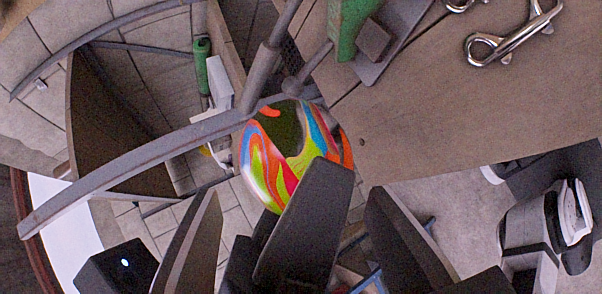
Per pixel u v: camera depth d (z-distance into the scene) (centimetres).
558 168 47.0
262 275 7.6
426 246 6.1
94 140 32.6
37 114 24.9
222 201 127.1
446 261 5.5
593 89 6.3
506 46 11.3
